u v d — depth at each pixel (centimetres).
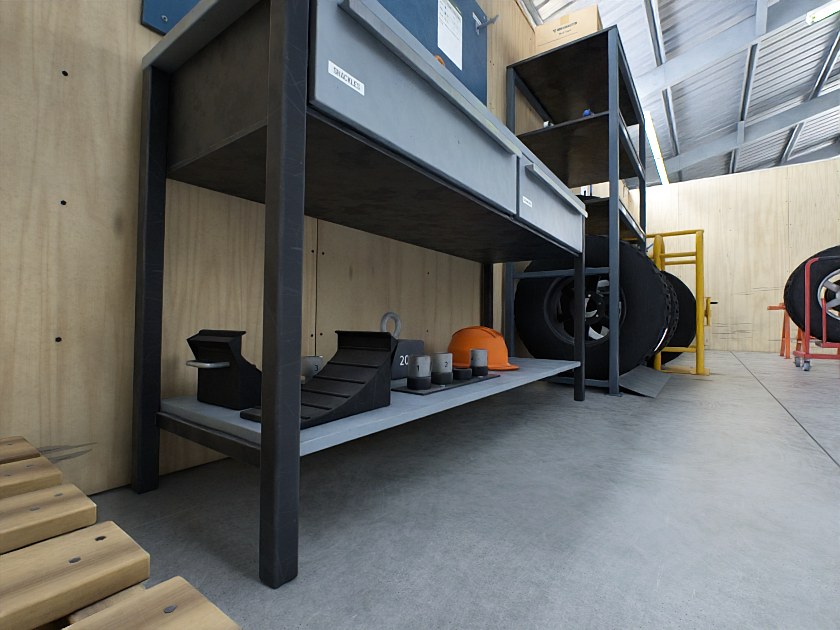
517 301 233.7
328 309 125.2
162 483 83.6
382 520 69.5
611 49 197.8
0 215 66.5
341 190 92.1
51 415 71.8
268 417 52.2
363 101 64.2
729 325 534.4
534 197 128.1
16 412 68.0
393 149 74.3
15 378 67.9
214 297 96.2
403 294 156.2
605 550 60.9
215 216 96.4
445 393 94.8
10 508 40.8
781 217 505.3
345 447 109.5
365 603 48.8
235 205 100.5
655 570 55.9
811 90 572.1
